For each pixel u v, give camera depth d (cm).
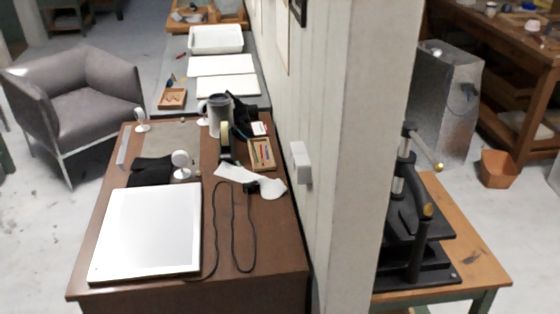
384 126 84.5
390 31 73.7
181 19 312.5
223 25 303.4
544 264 233.0
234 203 149.8
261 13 226.2
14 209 277.4
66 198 286.2
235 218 143.4
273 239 135.0
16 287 224.8
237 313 134.1
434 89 277.0
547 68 259.0
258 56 271.9
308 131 120.2
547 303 212.0
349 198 94.0
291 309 136.5
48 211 275.4
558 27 276.5
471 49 467.9
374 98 80.7
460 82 264.0
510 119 323.3
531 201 277.1
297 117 137.4
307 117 119.9
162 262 124.8
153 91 423.8
